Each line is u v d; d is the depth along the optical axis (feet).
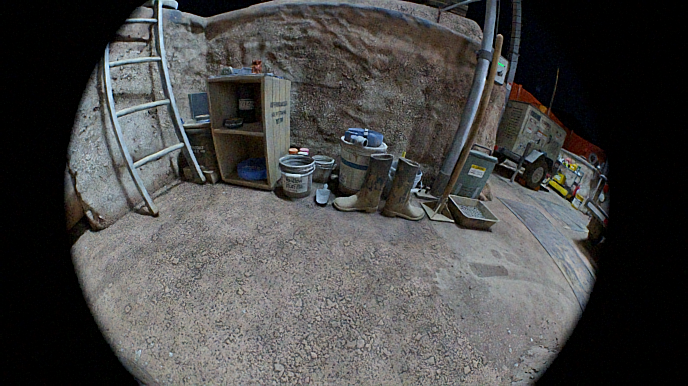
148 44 1.679
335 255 2.370
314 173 4.066
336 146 4.422
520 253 2.651
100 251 1.284
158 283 1.431
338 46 3.284
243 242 2.311
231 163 3.668
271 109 2.822
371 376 1.141
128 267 1.385
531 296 1.725
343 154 3.454
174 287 1.479
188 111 3.666
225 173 3.510
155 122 2.618
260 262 2.084
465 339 1.391
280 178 4.111
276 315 1.560
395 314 1.709
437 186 4.022
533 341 1.067
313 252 2.367
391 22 2.873
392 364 1.239
